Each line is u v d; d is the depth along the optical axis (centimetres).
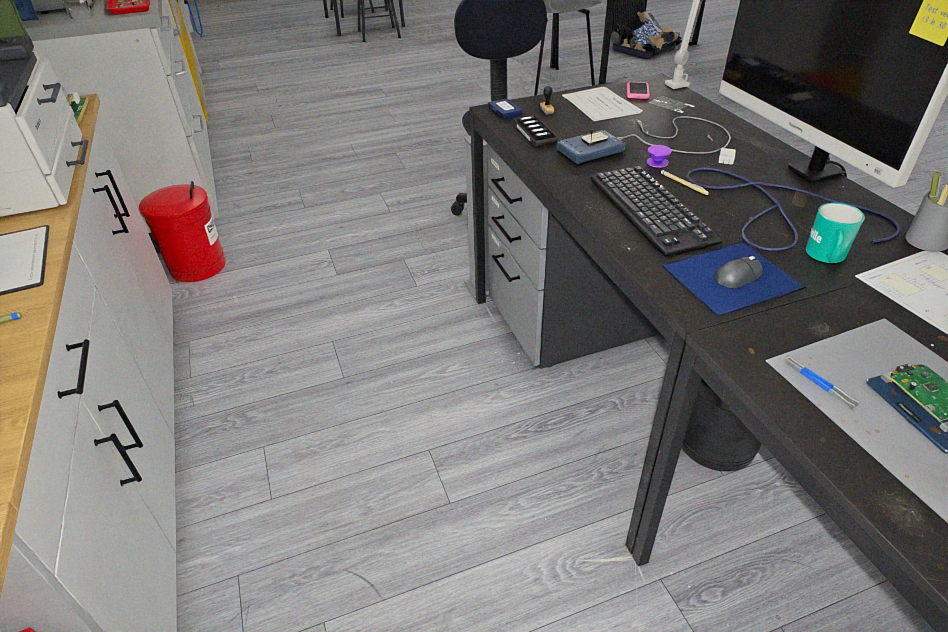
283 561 160.5
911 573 78.8
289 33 498.6
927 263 125.2
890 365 104.2
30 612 92.7
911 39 115.0
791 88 142.2
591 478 176.9
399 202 295.5
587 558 159.0
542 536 163.8
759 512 167.6
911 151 120.5
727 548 160.1
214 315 235.8
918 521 83.0
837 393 98.8
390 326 228.4
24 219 135.4
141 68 225.8
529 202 174.1
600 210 143.9
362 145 342.8
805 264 126.2
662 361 211.3
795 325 112.5
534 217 173.4
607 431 189.4
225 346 222.6
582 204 146.1
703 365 109.7
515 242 192.4
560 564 157.9
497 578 155.6
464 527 166.4
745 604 149.4
